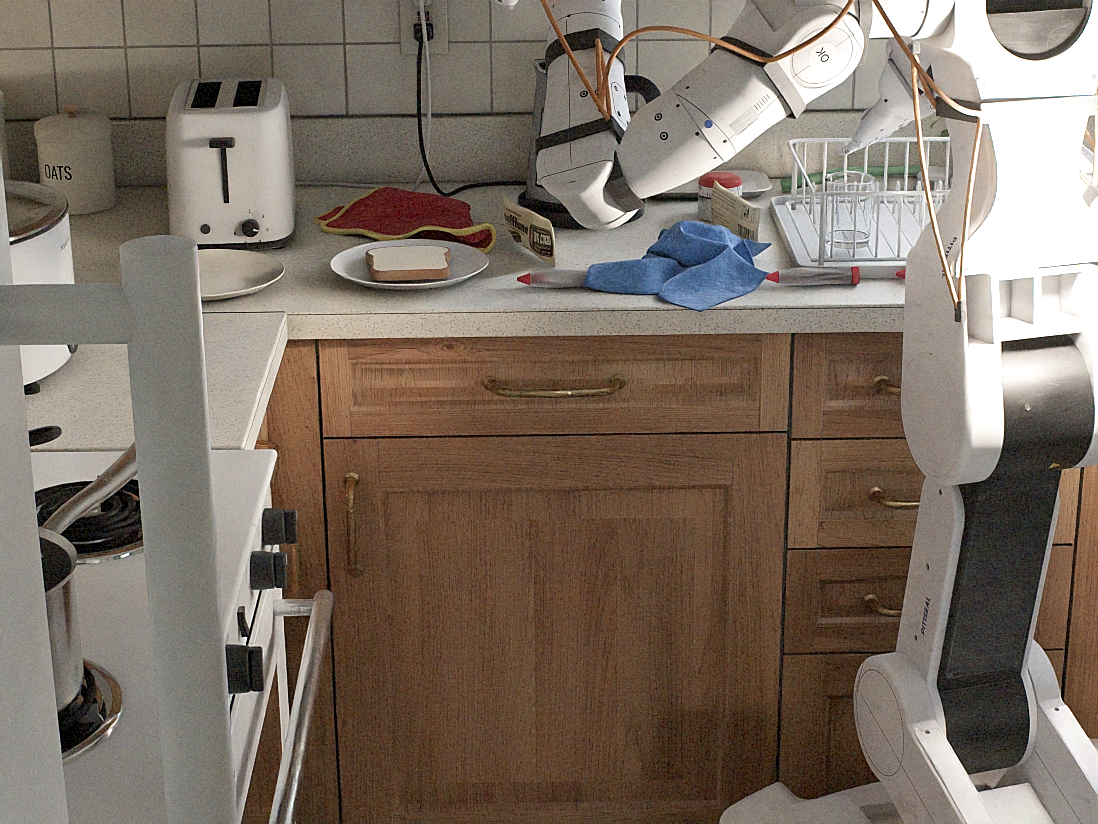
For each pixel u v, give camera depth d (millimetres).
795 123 3186
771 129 3189
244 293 2656
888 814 2672
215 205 2837
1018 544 2358
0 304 596
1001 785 2667
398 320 2638
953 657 2417
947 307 2213
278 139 2838
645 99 2917
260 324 2584
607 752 2898
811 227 2946
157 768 1595
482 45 3151
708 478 2757
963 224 2164
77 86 3164
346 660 2843
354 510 2725
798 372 2708
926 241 2254
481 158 3199
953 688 2443
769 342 2693
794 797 2599
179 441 607
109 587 1892
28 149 3185
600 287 2690
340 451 2737
